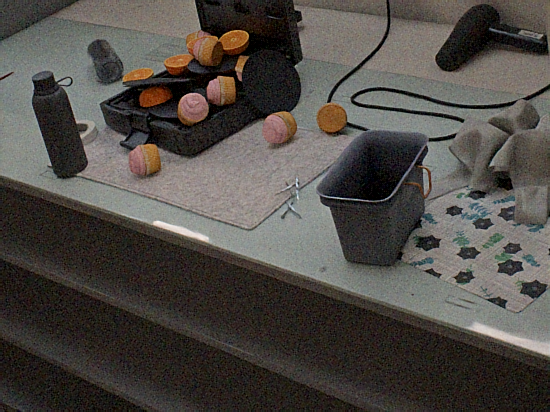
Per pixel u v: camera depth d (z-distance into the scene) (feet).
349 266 5.586
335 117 6.831
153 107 7.266
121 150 7.241
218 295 7.033
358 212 5.376
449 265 5.423
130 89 7.660
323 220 6.026
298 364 6.272
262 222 6.125
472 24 7.518
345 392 5.987
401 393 5.898
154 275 7.380
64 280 7.566
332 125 6.830
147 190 6.680
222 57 7.687
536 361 4.826
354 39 8.232
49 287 9.191
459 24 7.559
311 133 6.954
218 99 7.050
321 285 5.594
